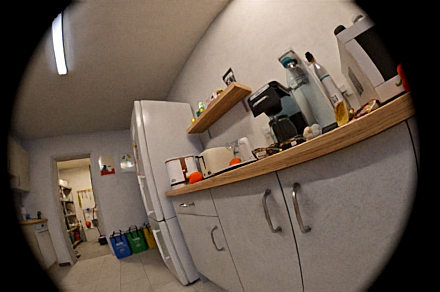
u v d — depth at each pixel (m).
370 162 0.177
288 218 0.342
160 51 1.342
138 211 2.334
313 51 0.569
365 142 0.184
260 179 0.408
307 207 0.298
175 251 0.972
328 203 0.255
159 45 1.257
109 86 1.497
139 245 1.887
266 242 0.405
